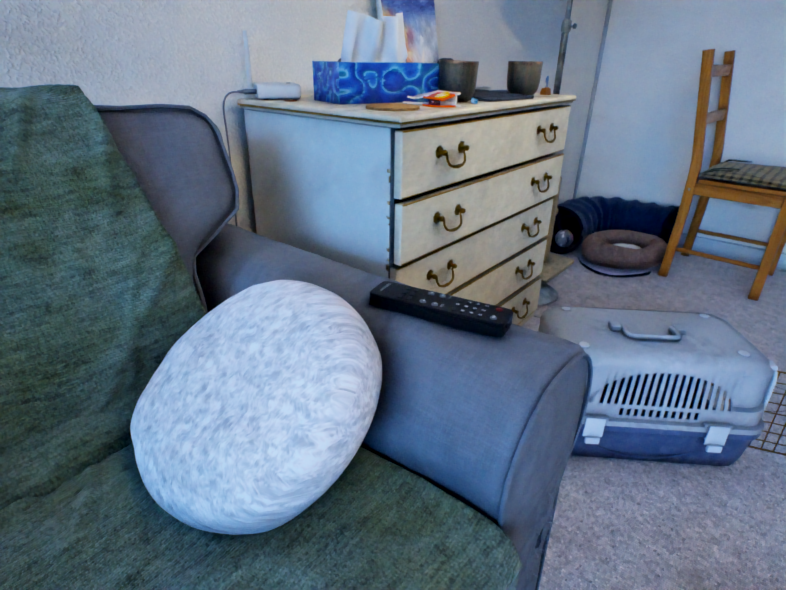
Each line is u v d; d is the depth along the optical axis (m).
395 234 0.908
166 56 0.946
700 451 1.180
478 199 1.083
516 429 0.492
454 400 0.532
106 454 0.577
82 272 0.578
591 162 2.790
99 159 0.613
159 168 0.690
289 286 0.590
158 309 0.639
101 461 0.573
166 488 0.486
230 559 0.460
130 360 0.610
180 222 0.697
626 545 1.018
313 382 0.484
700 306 2.013
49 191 0.573
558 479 0.646
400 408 0.565
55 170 0.583
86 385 0.574
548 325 1.270
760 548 1.019
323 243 1.044
